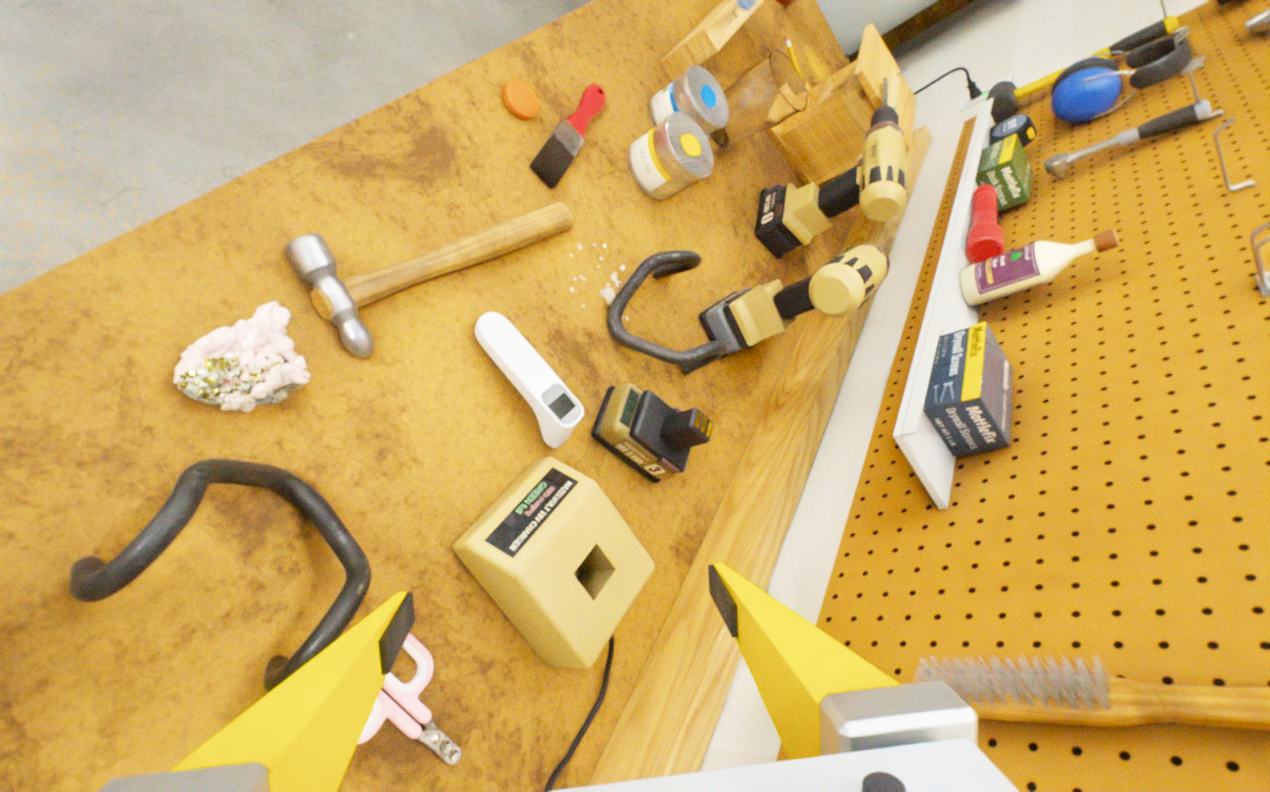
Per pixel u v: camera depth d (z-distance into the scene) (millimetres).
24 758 375
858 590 632
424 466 587
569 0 2378
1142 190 875
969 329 706
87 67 1272
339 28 1683
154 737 416
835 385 970
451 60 1919
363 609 522
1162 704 397
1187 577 467
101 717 401
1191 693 392
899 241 1277
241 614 464
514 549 566
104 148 1259
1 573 387
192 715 432
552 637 578
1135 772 398
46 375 422
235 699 450
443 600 569
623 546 639
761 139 1191
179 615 440
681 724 611
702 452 860
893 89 1164
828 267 770
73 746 390
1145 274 742
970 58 2036
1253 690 376
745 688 654
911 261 1178
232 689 450
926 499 672
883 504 703
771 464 858
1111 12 1591
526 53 811
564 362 732
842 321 1058
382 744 507
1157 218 809
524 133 775
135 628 423
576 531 604
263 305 504
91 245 1207
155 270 479
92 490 424
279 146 1499
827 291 771
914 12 2352
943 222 1163
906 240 1261
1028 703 443
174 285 485
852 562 665
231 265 515
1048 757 431
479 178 711
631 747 625
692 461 842
